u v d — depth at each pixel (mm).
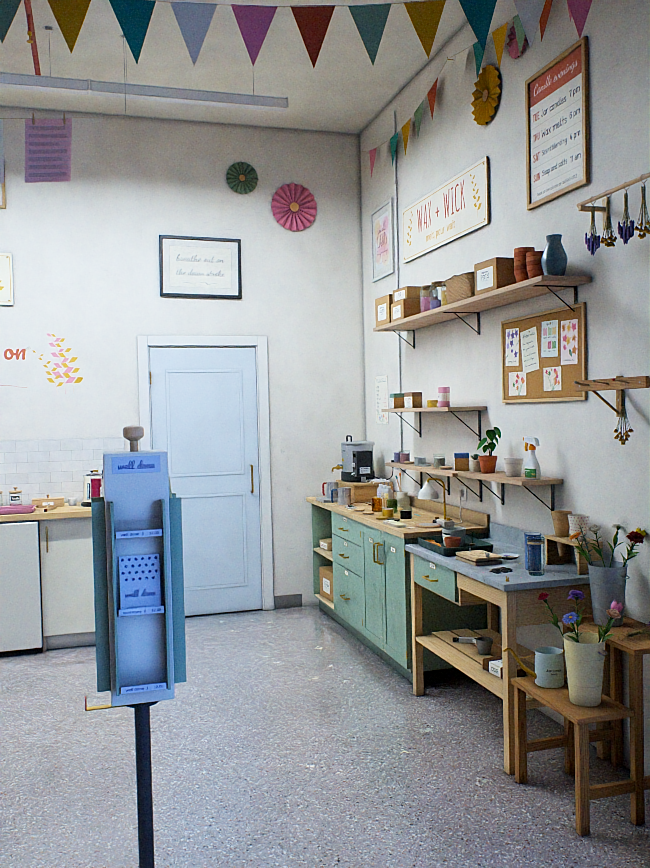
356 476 5734
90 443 5770
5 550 5070
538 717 3906
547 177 3761
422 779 3280
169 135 5885
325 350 6260
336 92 5456
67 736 3808
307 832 2887
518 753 3218
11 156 5584
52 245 5673
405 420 5565
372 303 6130
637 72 3149
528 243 3958
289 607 6221
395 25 4526
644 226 3138
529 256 3629
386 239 5779
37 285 5651
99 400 5788
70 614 5229
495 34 4115
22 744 3727
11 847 2833
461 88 4597
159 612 2167
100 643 2173
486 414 4431
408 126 5237
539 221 3857
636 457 3226
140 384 5854
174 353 5935
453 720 3893
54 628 5203
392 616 4530
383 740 3676
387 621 4610
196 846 2811
